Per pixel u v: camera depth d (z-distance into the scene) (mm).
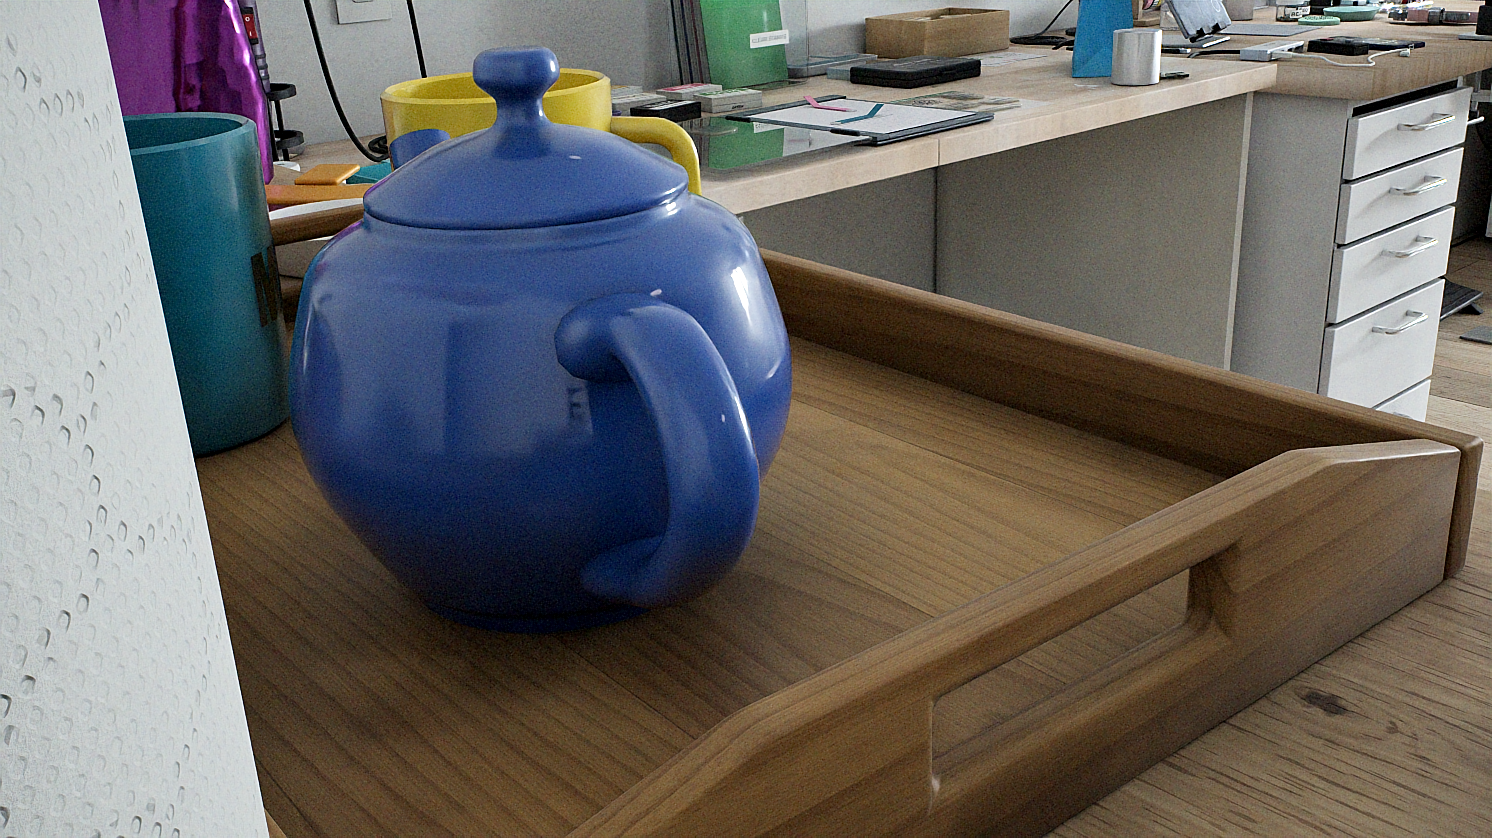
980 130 1547
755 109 1685
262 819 124
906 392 458
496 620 319
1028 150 2256
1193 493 375
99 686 89
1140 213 2128
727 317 300
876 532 362
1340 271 2001
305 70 1653
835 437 424
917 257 2454
